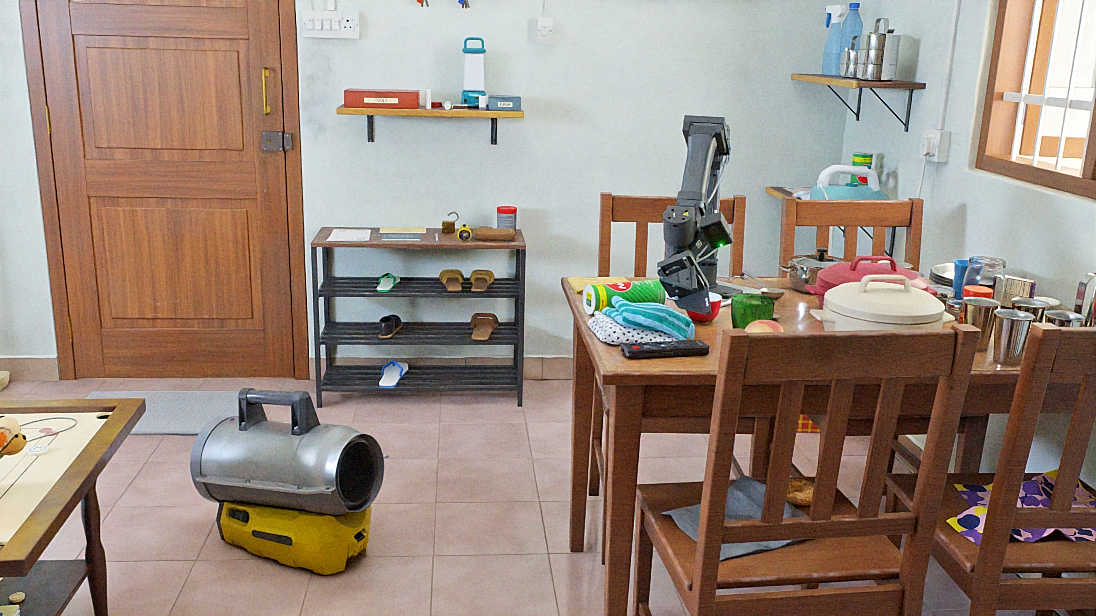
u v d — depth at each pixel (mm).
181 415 3510
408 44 3604
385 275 3693
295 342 3872
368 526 2577
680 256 1966
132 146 3626
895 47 3161
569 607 2412
